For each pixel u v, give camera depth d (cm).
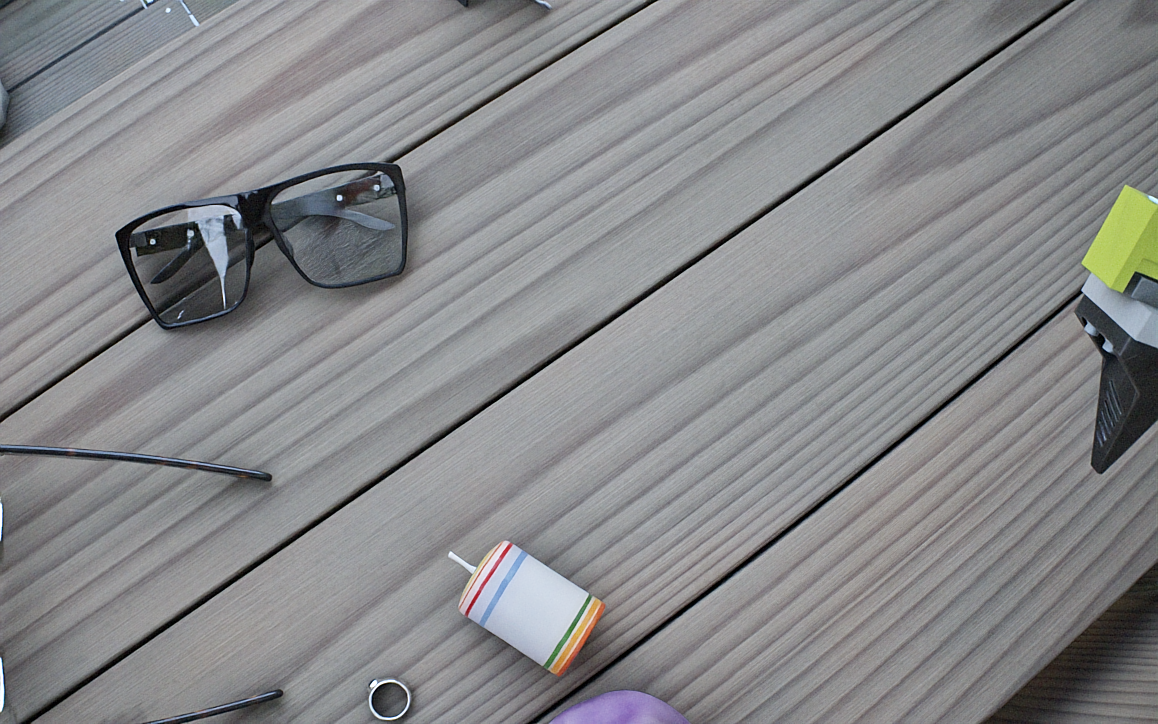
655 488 52.4
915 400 54.2
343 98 57.2
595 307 54.7
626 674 49.9
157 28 155.7
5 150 55.5
